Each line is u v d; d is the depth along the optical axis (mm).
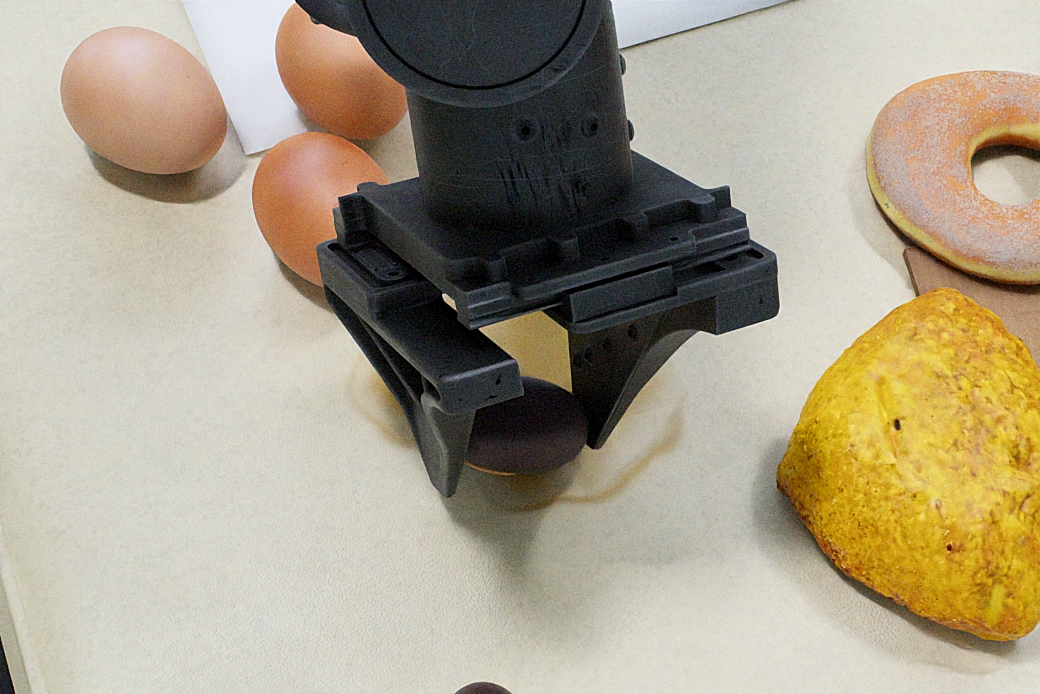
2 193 673
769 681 612
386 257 565
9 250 661
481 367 507
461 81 444
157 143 654
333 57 668
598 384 617
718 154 717
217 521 619
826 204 711
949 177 698
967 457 614
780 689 611
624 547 630
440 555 621
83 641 594
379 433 641
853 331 683
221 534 617
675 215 536
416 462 637
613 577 624
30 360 641
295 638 601
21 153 682
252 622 603
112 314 653
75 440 628
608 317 518
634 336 582
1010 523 607
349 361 654
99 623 597
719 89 733
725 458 651
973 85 719
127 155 658
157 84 651
